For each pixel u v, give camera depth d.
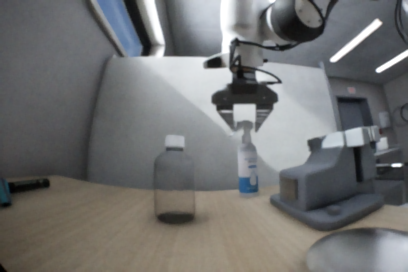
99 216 0.157
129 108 0.596
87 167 0.487
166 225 0.170
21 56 0.212
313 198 0.175
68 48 0.386
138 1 1.156
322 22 0.219
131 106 0.600
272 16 0.243
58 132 0.360
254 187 0.326
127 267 0.075
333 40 2.210
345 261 0.063
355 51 2.422
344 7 1.551
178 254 0.107
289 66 0.780
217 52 2.631
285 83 0.740
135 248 0.106
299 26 0.219
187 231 0.158
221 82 0.692
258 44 0.295
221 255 0.109
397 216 0.099
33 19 0.222
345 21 1.779
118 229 0.136
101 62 0.604
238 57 0.246
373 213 0.129
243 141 0.373
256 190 0.326
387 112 3.268
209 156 0.582
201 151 0.584
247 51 0.298
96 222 0.138
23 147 0.222
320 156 0.238
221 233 0.156
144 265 0.083
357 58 2.632
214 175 0.560
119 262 0.079
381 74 3.193
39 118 0.286
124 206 0.218
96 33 0.532
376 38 1.986
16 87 0.208
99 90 0.599
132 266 0.078
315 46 2.409
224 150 0.597
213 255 0.109
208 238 0.143
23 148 0.222
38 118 0.282
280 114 0.681
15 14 0.164
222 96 0.353
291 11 0.211
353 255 0.066
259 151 0.614
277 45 0.328
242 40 0.293
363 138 0.181
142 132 0.574
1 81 0.164
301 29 0.222
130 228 0.145
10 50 0.177
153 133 0.579
